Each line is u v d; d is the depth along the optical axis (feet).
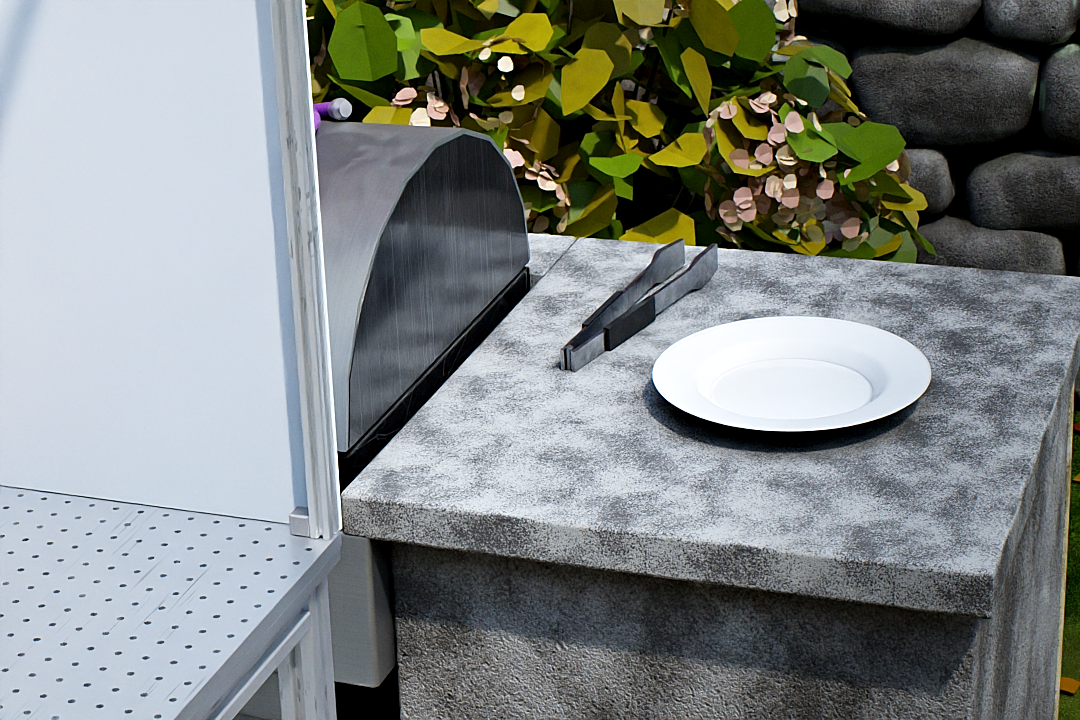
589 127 15.527
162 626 6.398
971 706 6.507
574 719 7.144
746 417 7.135
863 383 7.389
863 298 8.088
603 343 7.889
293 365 6.710
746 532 6.610
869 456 6.958
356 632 7.267
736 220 12.812
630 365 7.781
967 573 6.253
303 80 6.390
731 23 12.927
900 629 6.537
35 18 6.755
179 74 6.592
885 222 13.168
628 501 6.874
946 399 7.259
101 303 6.952
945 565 6.291
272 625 6.440
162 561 6.753
